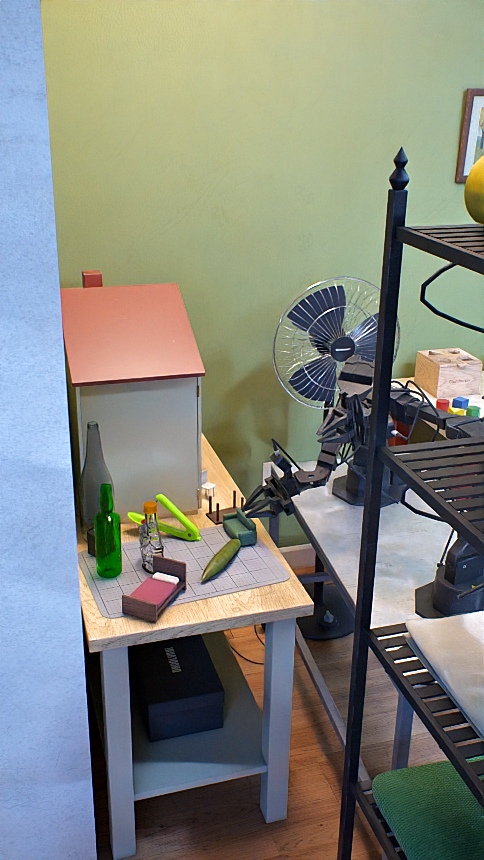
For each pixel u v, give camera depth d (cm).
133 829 204.7
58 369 149.6
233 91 257.6
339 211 281.5
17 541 159.4
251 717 226.7
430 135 281.1
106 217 260.3
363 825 217.4
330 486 255.5
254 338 289.3
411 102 275.1
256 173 268.8
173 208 265.2
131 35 243.8
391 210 124.8
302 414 305.6
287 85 261.7
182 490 225.1
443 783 158.0
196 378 214.5
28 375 148.5
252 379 294.7
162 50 247.7
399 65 269.5
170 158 259.4
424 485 125.7
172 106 254.1
